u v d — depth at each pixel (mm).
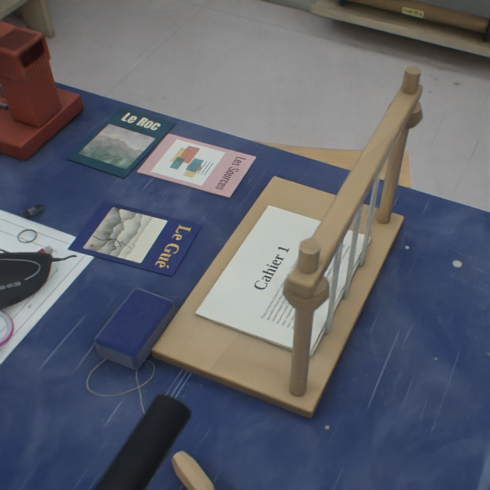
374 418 744
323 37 2983
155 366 776
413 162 2434
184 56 2829
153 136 1052
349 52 2910
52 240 899
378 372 784
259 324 794
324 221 620
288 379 752
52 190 963
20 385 751
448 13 2729
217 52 2861
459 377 785
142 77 2712
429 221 957
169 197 965
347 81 2761
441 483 698
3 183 968
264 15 3087
